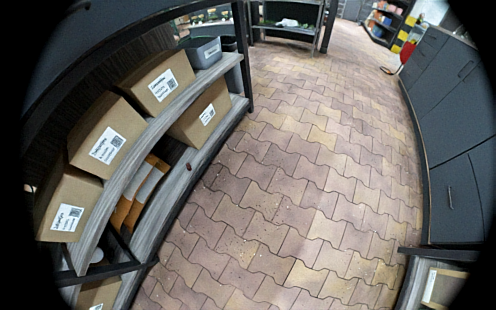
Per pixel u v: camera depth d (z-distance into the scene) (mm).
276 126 917
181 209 683
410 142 811
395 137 840
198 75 496
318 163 777
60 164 165
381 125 900
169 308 406
